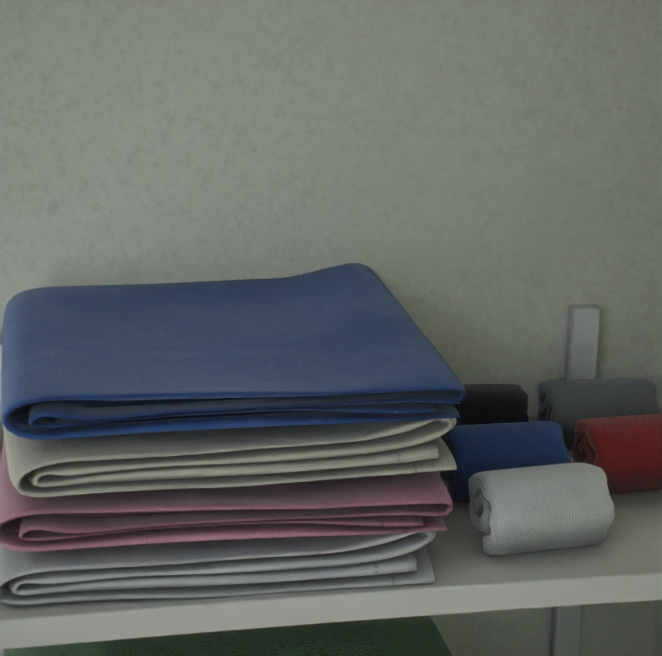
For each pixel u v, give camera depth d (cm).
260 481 98.3
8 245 120.0
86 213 120.3
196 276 123.4
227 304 118.3
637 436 114.7
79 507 96.7
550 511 104.3
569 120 125.2
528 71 123.4
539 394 126.2
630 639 140.3
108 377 99.4
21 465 95.6
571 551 106.8
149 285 120.6
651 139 127.0
